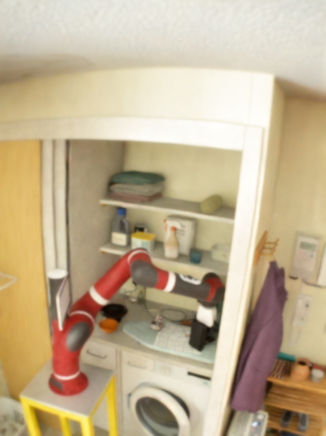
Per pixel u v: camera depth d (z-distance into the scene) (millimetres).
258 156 1312
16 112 1592
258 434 2052
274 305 1728
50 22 575
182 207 2057
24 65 1071
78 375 1747
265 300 1723
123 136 1458
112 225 2266
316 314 2249
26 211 1821
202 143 1364
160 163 2207
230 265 1534
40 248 1884
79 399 1695
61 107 1506
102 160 2023
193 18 580
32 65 1095
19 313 2153
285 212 2069
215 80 1251
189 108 1334
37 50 844
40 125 1562
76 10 513
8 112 1606
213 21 589
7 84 1539
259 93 1219
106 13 549
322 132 1799
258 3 444
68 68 1257
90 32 697
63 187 1754
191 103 1323
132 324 2229
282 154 1935
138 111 1406
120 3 490
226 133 1316
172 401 2081
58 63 1115
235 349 1708
